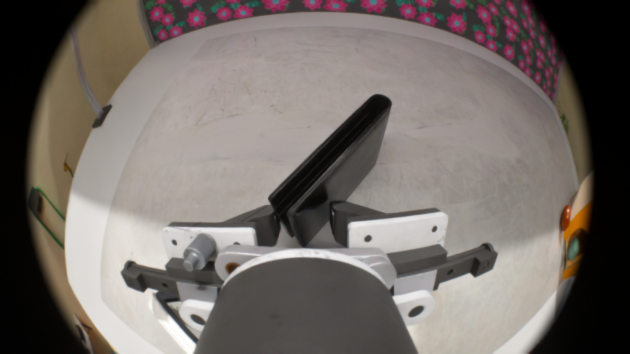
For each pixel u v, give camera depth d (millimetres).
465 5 293
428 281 70
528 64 306
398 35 358
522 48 270
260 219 129
